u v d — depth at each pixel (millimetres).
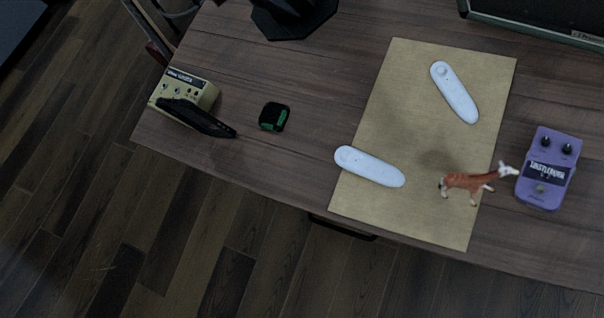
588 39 728
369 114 774
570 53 772
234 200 1550
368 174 700
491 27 823
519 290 1271
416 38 837
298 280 1381
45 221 1628
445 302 1287
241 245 1464
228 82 863
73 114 1882
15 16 2062
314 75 836
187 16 2039
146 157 1698
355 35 864
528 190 635
